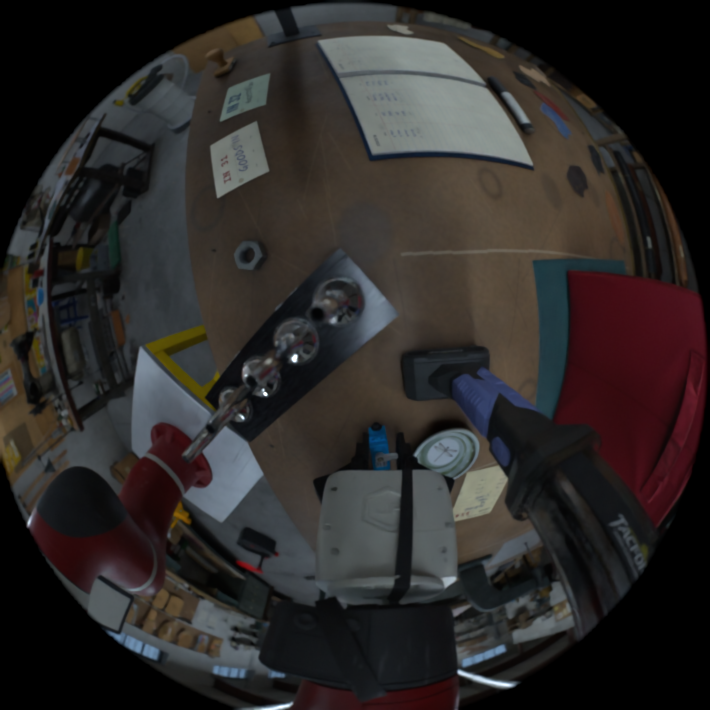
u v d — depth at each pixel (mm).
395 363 242
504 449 99
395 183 179
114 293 1002
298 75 112
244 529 1747
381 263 209
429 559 93
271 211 194
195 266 213
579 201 142
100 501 103
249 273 216
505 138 129
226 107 128
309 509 331
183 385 381
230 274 217
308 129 156
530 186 156
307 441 281
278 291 222
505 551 427
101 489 116
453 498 314
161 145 653
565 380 227
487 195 173
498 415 114
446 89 108
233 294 224
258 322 233
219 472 438
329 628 51
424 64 82
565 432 73
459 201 180
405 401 256
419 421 264
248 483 441
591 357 170
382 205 189
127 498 224
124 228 877
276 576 2328
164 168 748
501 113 109
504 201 172
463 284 210
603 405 146
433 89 111
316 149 167
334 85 124
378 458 222
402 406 258
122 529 116
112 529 97
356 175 178
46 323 349
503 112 107
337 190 185
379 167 174
